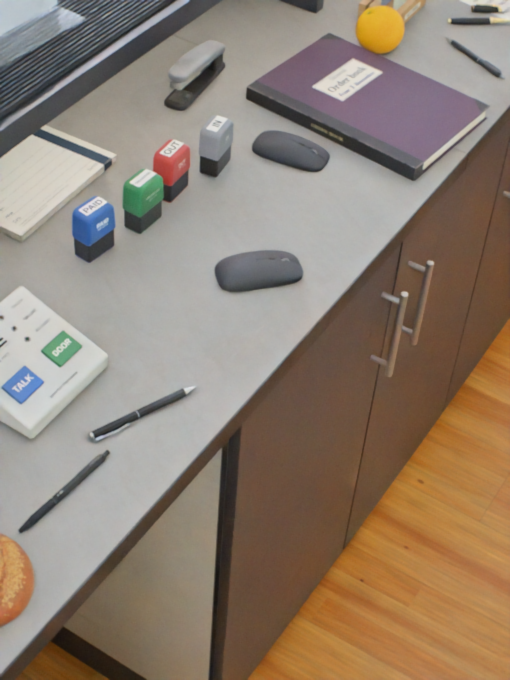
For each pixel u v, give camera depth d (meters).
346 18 1.972
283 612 1.963
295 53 1.881
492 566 2.254
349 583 2.210
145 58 1.845
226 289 1.478
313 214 1.597
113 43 1.463
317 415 1.637
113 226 1.497
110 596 1.829
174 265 1.508
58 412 1.317
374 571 2.232
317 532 1.924
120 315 1.440
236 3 1.985
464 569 2.246
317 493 1.817
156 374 1.376
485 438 2.481
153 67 1.828
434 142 1.692
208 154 1.614
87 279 1.481
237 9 1.970
